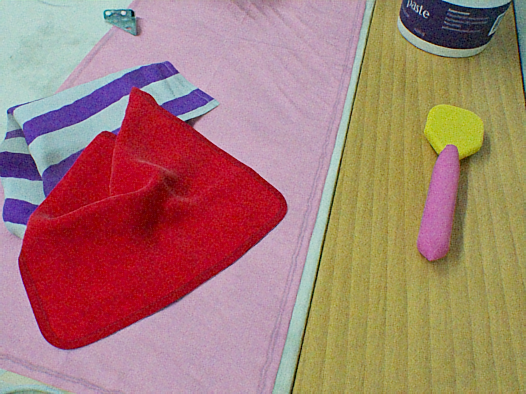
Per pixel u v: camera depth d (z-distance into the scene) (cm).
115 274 37.9
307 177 46.2
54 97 48.8
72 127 46.4
